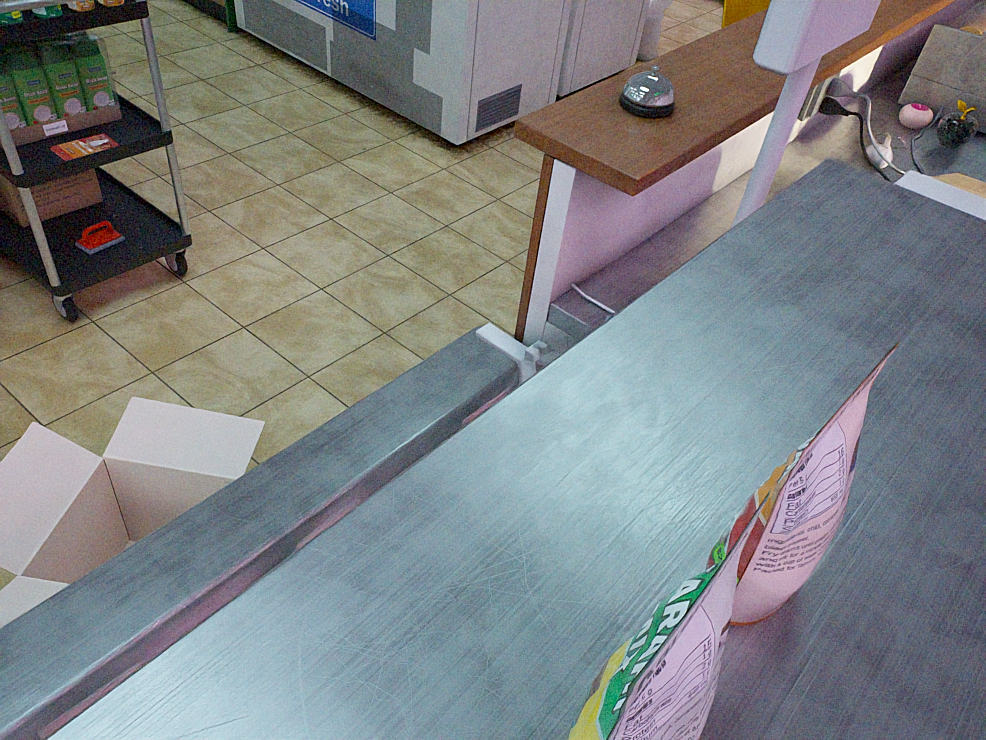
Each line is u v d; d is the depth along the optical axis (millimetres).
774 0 934
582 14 3703
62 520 1623
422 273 2844
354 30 3544
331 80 3894
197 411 1803
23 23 1917
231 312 2578
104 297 2566
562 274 1294
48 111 2234
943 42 1910
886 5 1741
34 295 2538
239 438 1775
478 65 3291
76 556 1703
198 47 3987
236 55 3972
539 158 3559
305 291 2697
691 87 1329
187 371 2366
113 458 1729
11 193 2451
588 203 1235
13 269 2618
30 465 1627
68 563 1677
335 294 2703
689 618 298
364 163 3360
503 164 3485
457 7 3110
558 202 1199
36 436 1666
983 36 1858
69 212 2620
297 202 3088
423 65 3367
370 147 3464
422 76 3400
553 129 1169
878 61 2050
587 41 3845
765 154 1131
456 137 3432
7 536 1535
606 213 1302
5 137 2015
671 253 1457
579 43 3804
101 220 2608
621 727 294
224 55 3956
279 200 3084
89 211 2636
